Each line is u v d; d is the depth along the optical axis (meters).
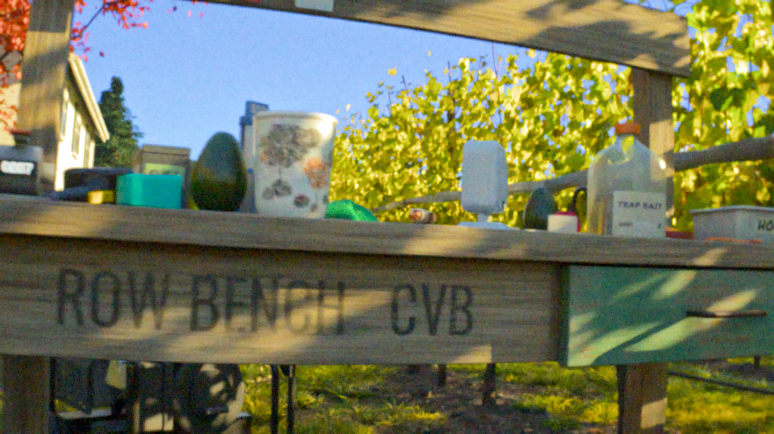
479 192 1.086
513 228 1.195
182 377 2.202
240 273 0.744
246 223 0.719
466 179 1.094
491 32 1.348
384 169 4.818
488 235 0.804
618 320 0.862
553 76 3.363
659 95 1.498
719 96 2.122
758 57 2.197
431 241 0.782
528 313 0.848
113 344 0.698
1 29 10.051
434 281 0.812
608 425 3.606
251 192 0.980
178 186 0.788
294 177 0.780
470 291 0.825
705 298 0.910
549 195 1.251
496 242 0.807
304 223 0.738
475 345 0.824
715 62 2.200
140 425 2.072
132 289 0.707
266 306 0.750
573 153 2.909
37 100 1.102
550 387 4.599
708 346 0.908
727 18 2.147
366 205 5.704
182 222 0.699
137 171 0.933
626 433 1.477
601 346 0.852
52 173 0.754
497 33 1.352
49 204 0.658
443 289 0.815
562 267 0.861
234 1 1.195
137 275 0.710
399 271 0.800
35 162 0.729
